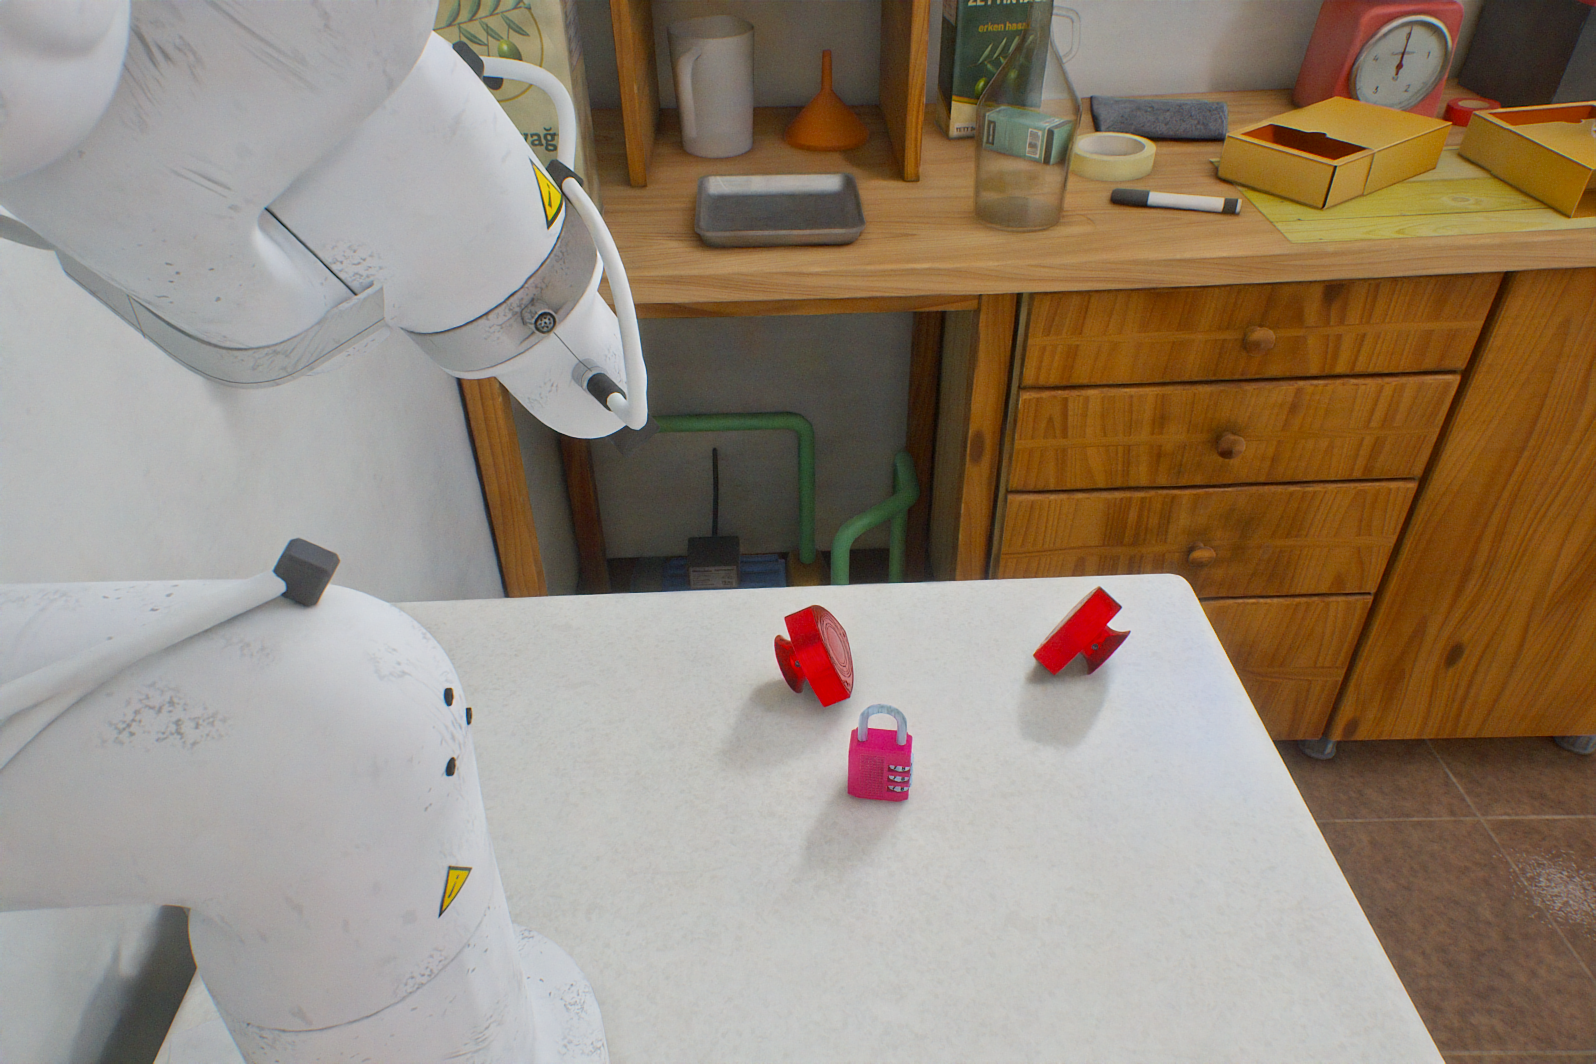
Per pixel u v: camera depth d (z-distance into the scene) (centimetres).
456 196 36.6
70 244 28.5
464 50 39.8
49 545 55.3
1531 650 154.4
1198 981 51.0
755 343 178.6
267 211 34.6
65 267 35.3
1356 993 50.7
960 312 159.5
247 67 26.4
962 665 67.1
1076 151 133.4
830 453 191.7
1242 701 64.9
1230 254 115.4
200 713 26.1
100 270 29.7
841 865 55.8
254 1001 30.3
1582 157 119.2
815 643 62.0
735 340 178.1
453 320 39.2
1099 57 155.9
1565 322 125.1
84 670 25.3
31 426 54.4
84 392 58.4
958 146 142.9
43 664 26.5
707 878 55.2
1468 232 117.7
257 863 26.9
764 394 184.1
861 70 155.1
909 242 118.7
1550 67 140.6
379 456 99.7
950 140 144.7
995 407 129.7
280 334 34.2
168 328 33.9
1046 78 157.1
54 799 25.9
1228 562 142.8
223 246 29.5
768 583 171.2
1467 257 117.1
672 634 69.5
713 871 55.6
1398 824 164.7
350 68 28.3
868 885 54.9
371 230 35.6
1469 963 147.7
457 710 29.8
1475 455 134.9
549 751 61.9
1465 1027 141.0
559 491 183.2
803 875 55.3
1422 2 137.6
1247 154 127.5
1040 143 136.1
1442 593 147.6
